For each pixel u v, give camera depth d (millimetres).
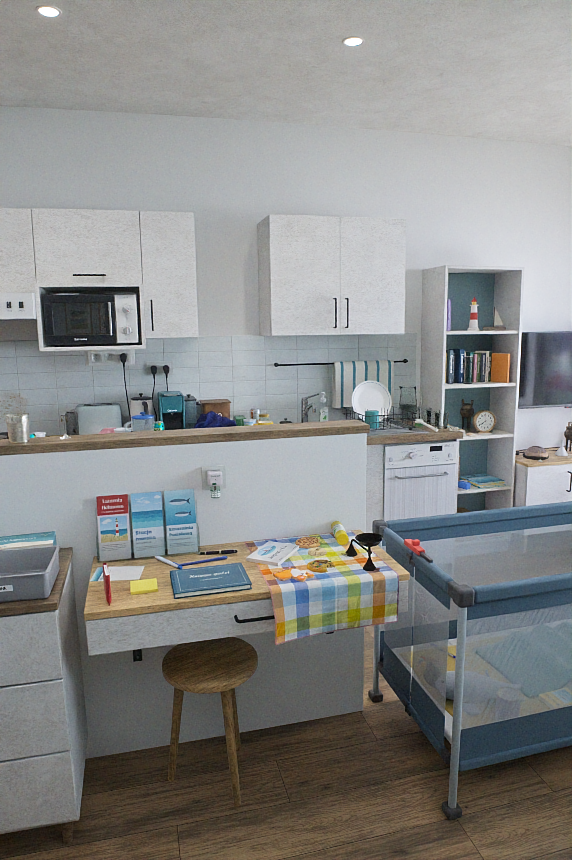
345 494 2154
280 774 1993
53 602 1542
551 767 1993
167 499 1974
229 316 3521
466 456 4068
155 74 2717
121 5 2110
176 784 1951
